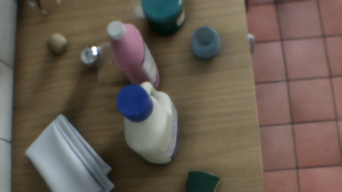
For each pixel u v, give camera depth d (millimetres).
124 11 994
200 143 908
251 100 896
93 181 876
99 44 995
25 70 1032
